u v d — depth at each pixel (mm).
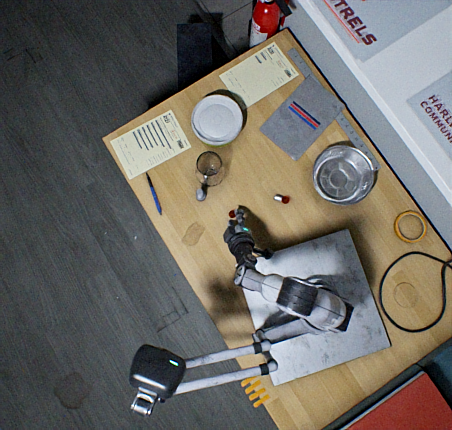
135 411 565
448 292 1059
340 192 1107
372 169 1070
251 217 1099
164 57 2054
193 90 1164
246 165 1124
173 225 1097
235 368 1791
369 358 1033
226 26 2081
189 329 1822
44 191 1939
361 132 1137
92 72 2044
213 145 1113
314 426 1006
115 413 1763
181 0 2110
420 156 574
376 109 1050
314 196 1107
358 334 1027
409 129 573
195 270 1076
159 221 1100
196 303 1842
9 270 1876
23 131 1994
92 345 1814
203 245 1087
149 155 1132
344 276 1053
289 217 1098
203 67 1653
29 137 1988
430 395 867
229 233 944
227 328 1049
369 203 1102
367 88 598
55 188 1941
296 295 625
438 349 1004
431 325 1038
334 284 1050
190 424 1752
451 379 965
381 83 585
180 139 1139
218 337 1815
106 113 2005
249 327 1049
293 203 1104
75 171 1955
